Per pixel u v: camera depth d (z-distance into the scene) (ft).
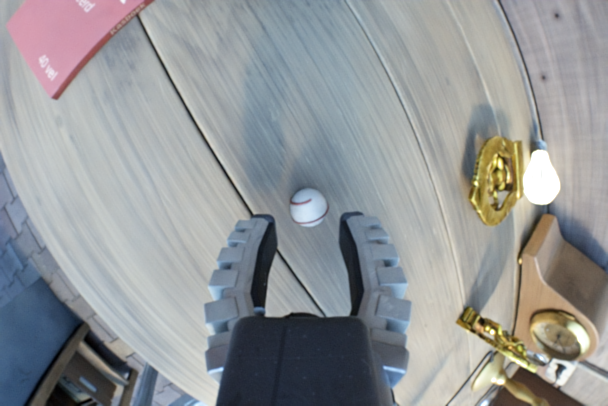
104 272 0.413
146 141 0.420
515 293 1.060
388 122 0.585
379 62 0.558
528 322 0.964
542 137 0.923
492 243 0.838
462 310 0.831
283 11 0.467
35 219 0.341
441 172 0.668
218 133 0.465
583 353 0.509
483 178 0.631
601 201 0.639
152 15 0.379
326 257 0.575
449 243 0.725
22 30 0.238
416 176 0.635
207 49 0.432
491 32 0.724
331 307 0.600
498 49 0.746
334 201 0.562
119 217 0.417
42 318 1.840
